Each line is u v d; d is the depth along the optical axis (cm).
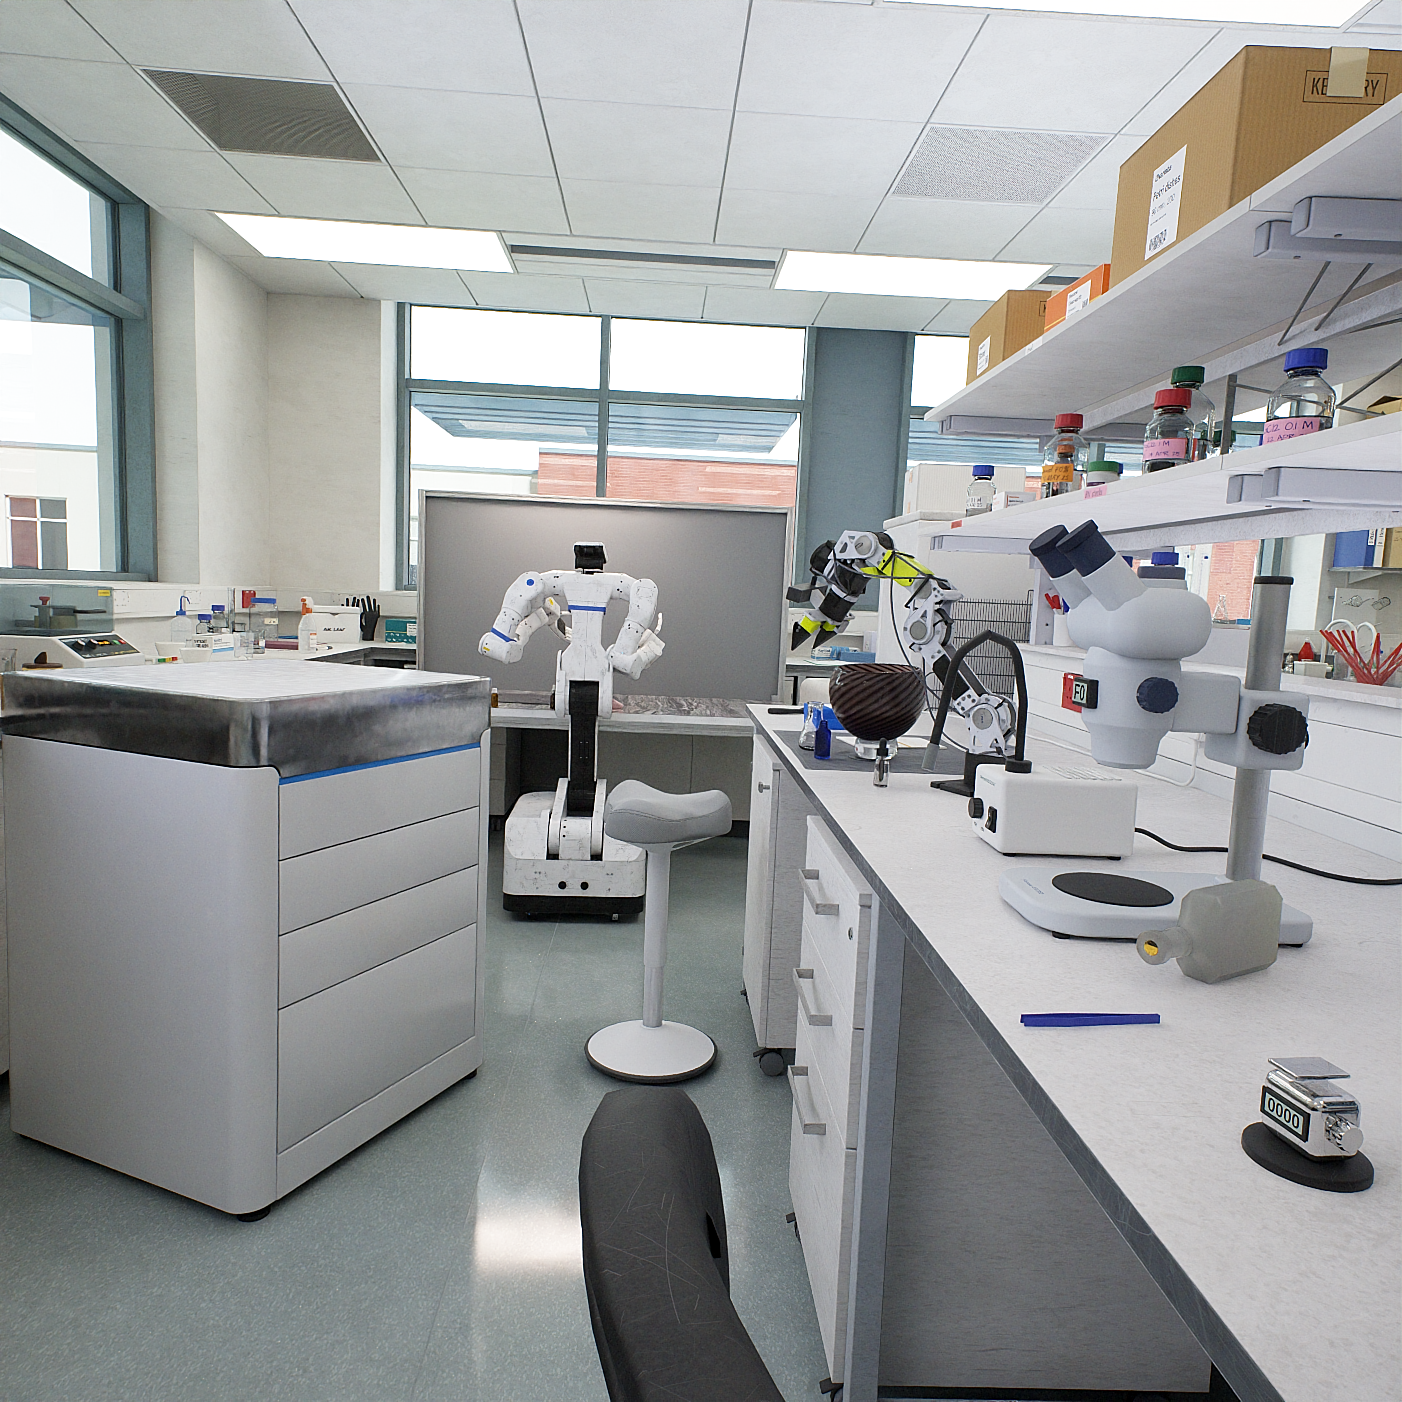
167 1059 198.1
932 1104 146.5
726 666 493.4
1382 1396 44.2
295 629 564.4
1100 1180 61.0
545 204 400.3
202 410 473.7
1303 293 160.7
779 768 252.1
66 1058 210.7
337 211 419.9
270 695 191.0
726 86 302.3
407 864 224.7
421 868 229.1
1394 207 124.2
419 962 231.3
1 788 226.4
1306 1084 61.9
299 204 414.4
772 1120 241.5
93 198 456.8
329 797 201.8
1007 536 272.0
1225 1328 48.0
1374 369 207.3
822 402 604.3
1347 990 91.7
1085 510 192.5
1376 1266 52.9
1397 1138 66.0
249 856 187.1
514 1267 186.2
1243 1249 53.6
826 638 207.1
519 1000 304.5
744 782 511.7
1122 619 99.8
